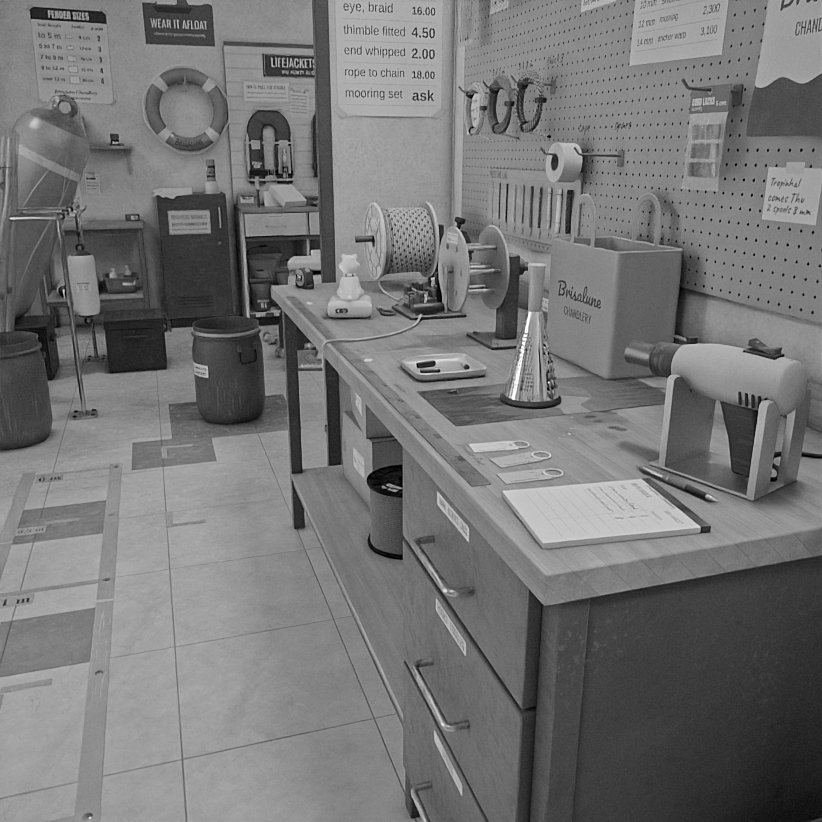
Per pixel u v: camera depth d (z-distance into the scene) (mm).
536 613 942
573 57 1910
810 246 1277
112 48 5772
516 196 2260
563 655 917
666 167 1609
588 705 966
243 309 6389
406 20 2585
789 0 1189
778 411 1010
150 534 2850
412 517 1355
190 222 5926
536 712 980
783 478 1070
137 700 1990
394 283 2707
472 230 2607
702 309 1575
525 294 2251
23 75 5653
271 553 2717
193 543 2785
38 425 3679
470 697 1156
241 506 3074
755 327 1440
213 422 3991
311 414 4145
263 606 2401
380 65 2601
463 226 2679
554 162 1905
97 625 2302
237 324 4130
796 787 1139
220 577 2563
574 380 1563
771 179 1342
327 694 2012
